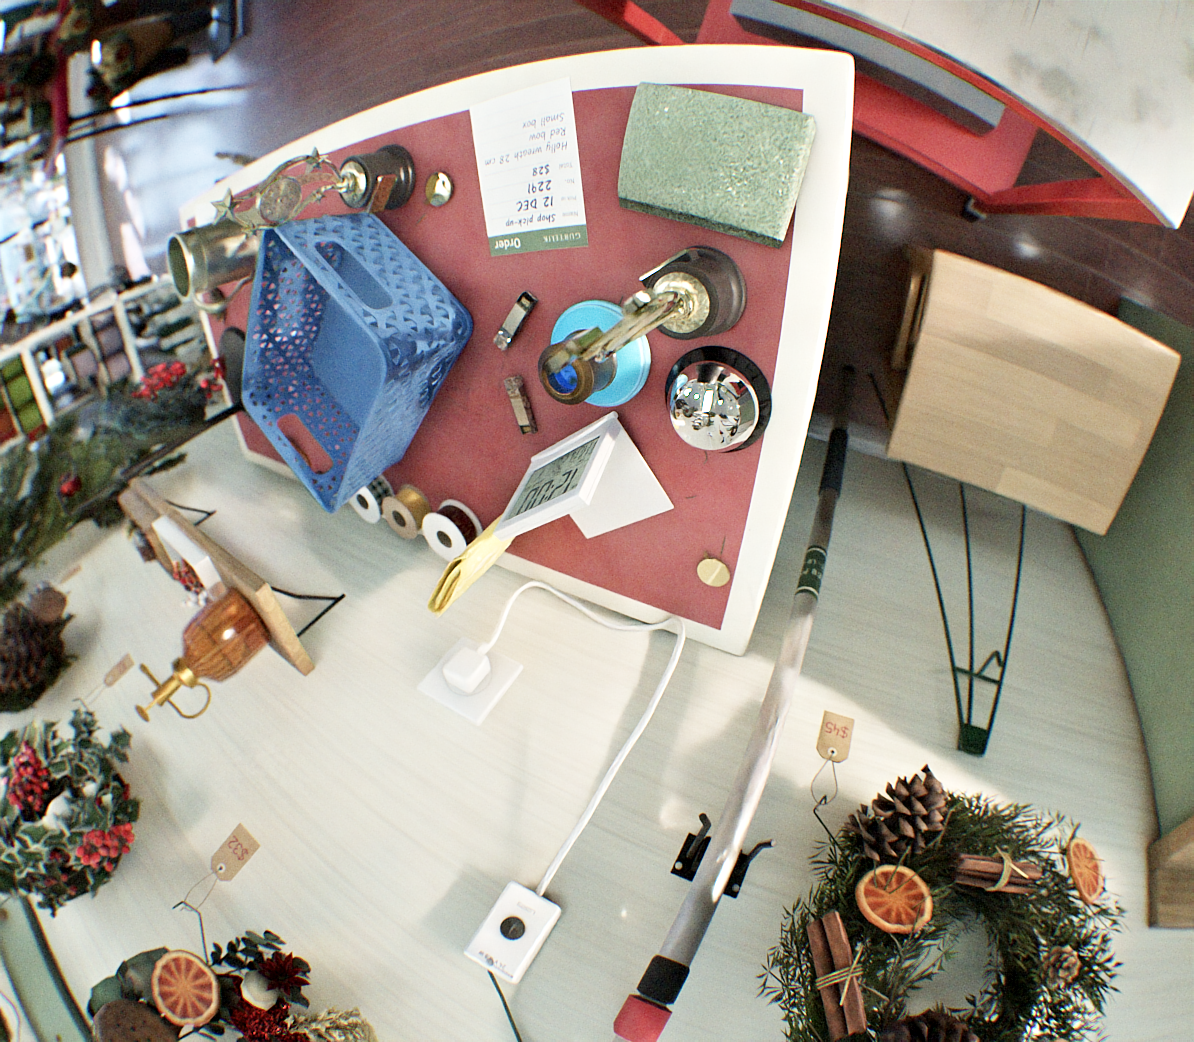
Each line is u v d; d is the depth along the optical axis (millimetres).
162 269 2107
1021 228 576
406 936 301
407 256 408
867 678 494
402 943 296
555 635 559
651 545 476
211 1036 175
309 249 333
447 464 557
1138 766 324
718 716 471
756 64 208
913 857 282
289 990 202
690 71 228
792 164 226
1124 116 100
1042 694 441
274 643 496
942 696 463
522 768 431
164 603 579
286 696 478
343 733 449
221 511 766
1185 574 330
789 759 428
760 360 328
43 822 222
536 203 333
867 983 204
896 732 437
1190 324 421
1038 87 129
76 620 534
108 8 431
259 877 318
